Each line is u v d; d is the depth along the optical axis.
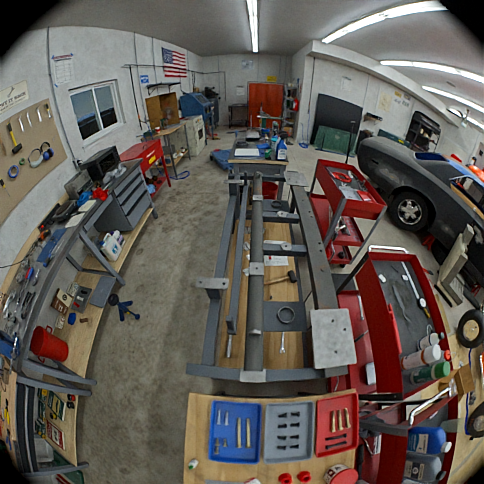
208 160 3.582
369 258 0.783
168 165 2.907
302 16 0.962
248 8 0.879
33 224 0.839
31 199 0.766
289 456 0.377
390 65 1.672
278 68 4.193
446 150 3.000
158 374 1.144
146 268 1.799
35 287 0.595
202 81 4.530
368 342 0.935
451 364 0.368
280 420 0.485
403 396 0.360
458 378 0.682
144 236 2.109
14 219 0.598
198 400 0.534
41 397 0.493
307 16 0.931
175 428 0.871
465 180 2.399
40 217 0.918
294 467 0.341
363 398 0.590
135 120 2.112
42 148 0.716
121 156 1.860
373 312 0.707
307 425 0.461
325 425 0.451
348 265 1.848
